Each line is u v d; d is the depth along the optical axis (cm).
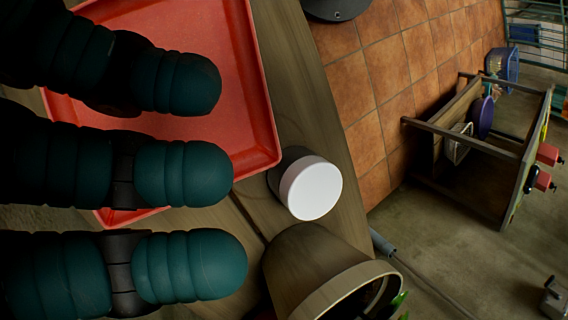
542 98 78.9
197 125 19.9
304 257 23.6
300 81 23.7
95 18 12.5
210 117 20.2
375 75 104.3
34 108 12.7
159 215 21.6
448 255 91.4
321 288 18.7
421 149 141.0
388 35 100.2
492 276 71.1
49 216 13.6
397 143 126.9
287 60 22.4
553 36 134.0
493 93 133.3
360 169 119.5
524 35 151.3
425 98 127.2
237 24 17.7
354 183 32.2
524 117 129.5
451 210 109.7
